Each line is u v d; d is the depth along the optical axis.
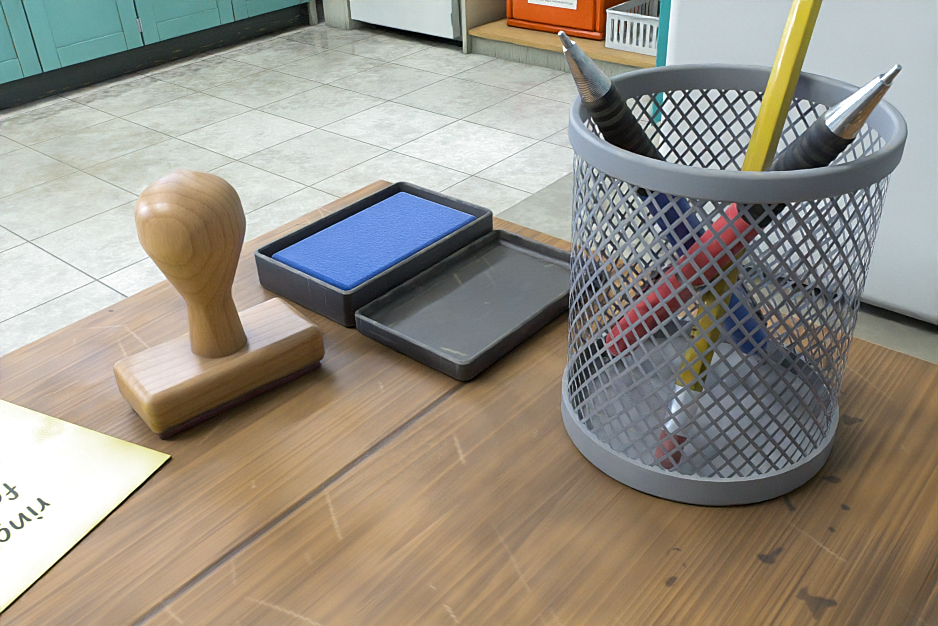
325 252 0.346
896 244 0.365
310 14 3.647
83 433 0.278
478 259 0.360
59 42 2.879
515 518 0.242
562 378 0.278
